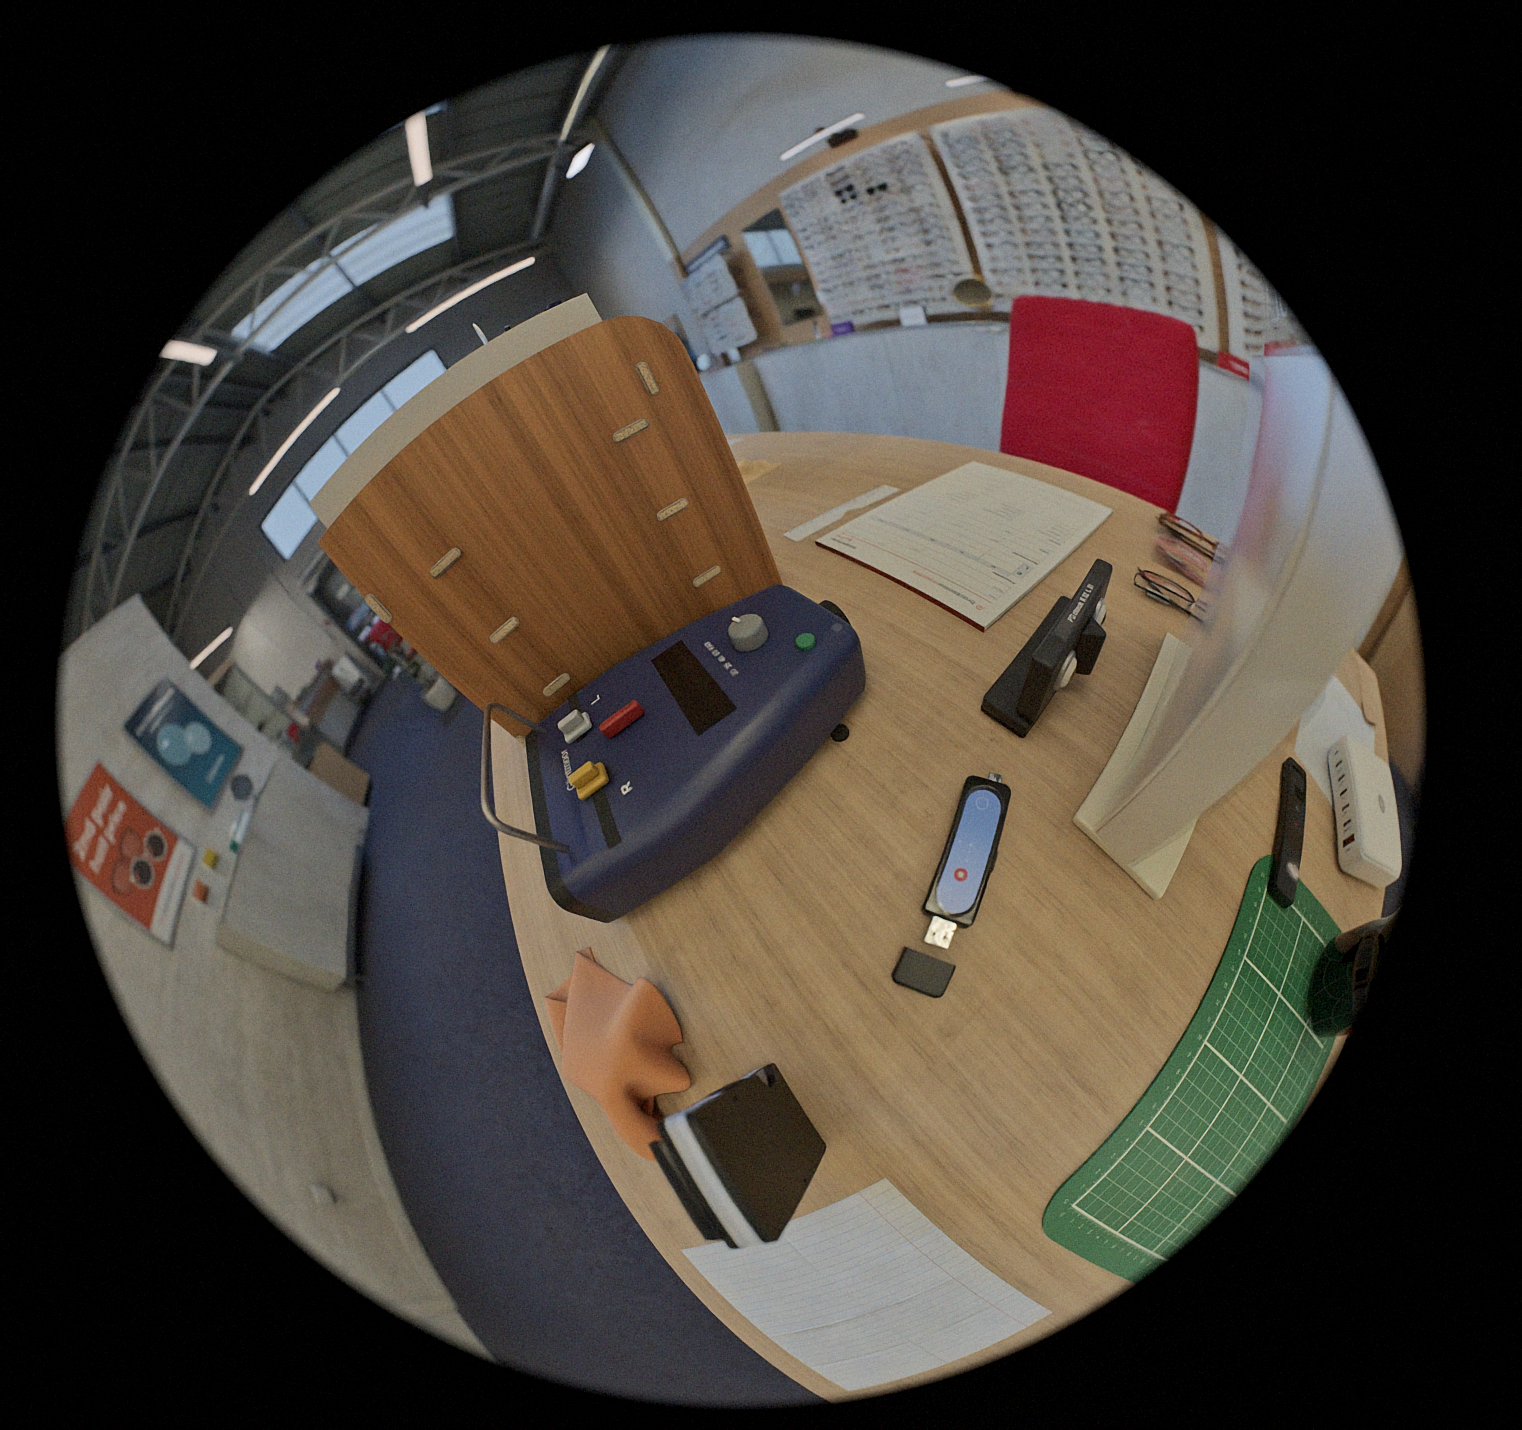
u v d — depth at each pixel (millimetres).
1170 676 135
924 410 1375
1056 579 236
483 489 165
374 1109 605
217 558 1569
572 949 206
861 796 205
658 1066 129
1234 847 82
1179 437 245
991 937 136
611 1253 286
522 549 199
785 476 542
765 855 205
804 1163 80
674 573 263
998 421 1103
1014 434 582
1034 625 222
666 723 203
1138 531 225
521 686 252
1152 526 220
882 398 1509
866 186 473
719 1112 80
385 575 157
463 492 159
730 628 214
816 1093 120
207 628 1810
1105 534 241
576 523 207
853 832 195
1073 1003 98
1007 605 235
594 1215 388
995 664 218
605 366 153
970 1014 119
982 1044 108
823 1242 60
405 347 2113
